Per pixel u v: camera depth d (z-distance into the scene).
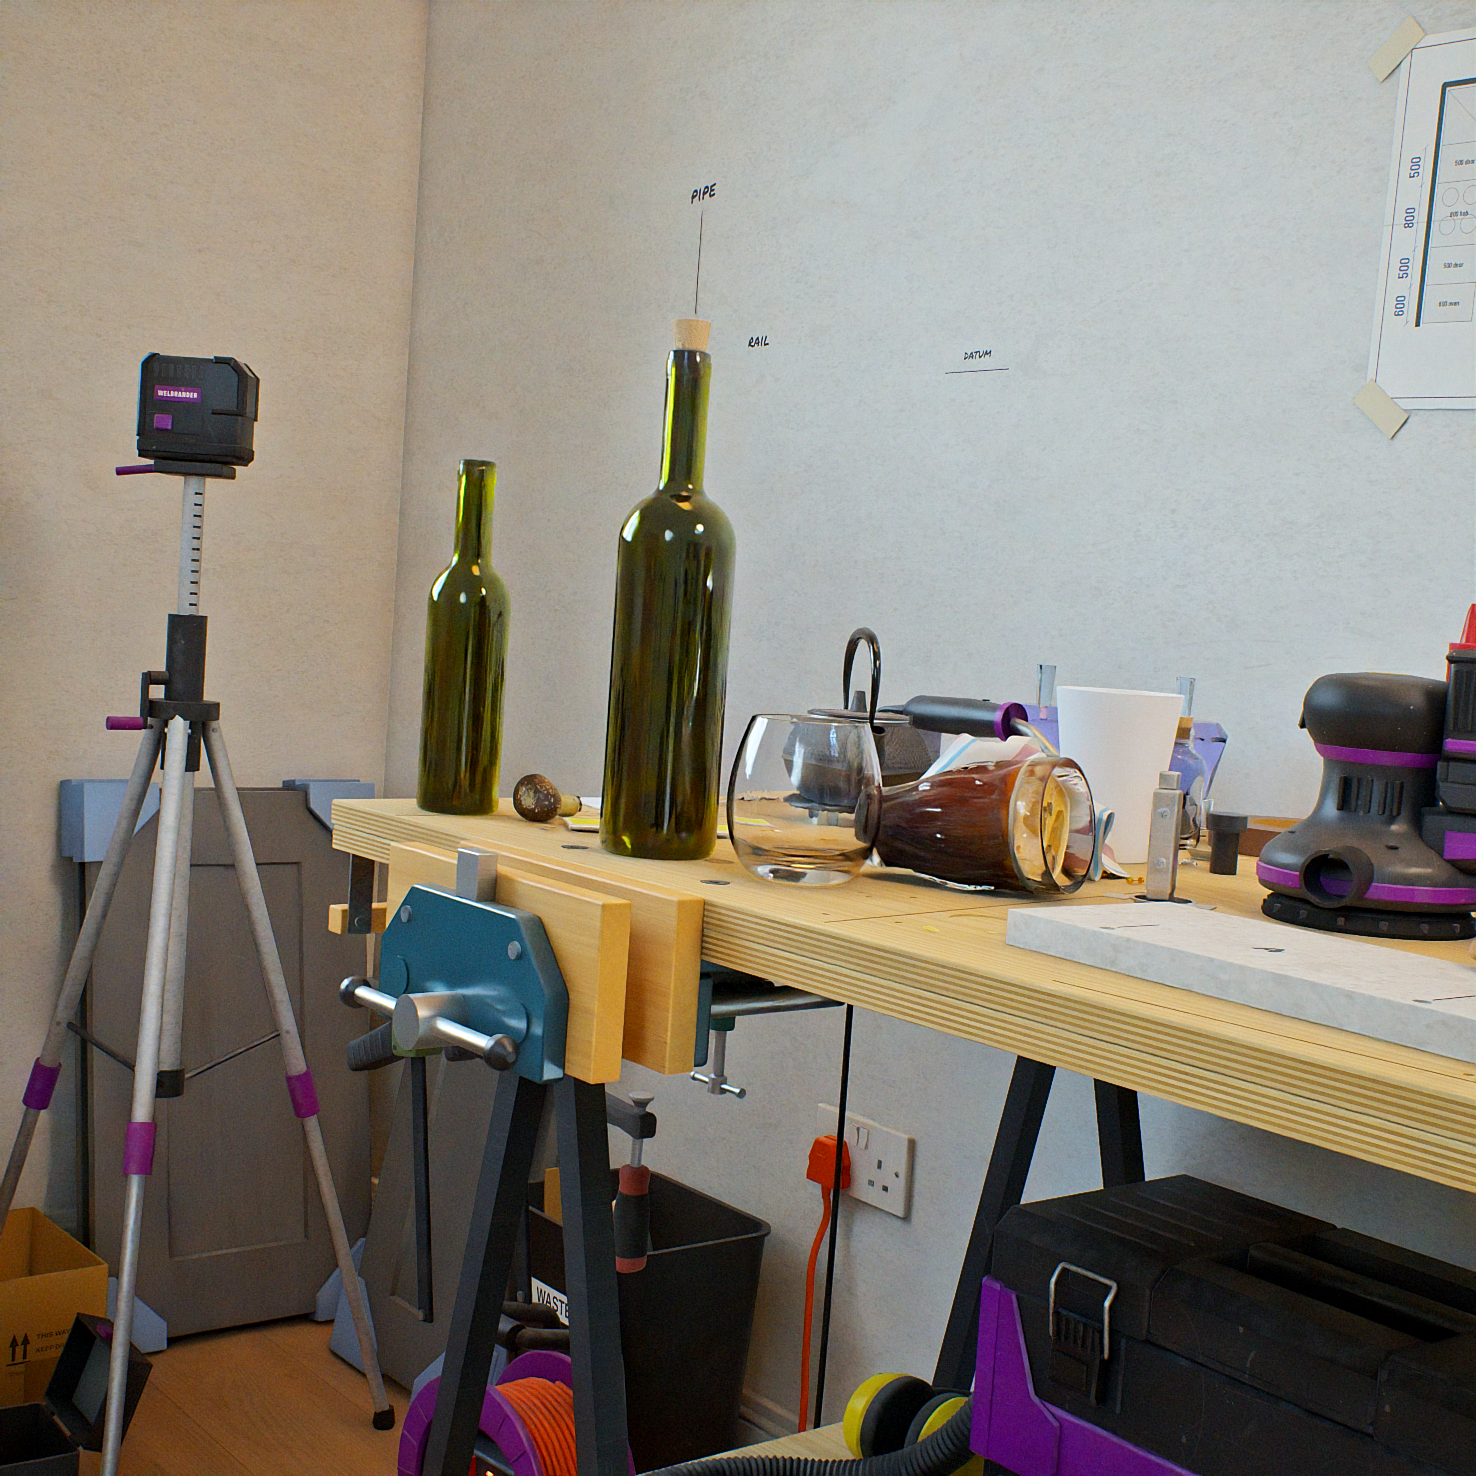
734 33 2.331
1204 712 1.780
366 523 2.917
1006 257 1.980
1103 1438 1.338
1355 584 1.660
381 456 2.921
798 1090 2.212
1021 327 1.963
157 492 2.722
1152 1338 1.306
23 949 2.668
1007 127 1.982
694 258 2.385
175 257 2.707
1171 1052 0.864
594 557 2.543
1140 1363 1.314
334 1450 2.370
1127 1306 1.323
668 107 2.431
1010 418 1.973
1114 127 1.873
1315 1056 0.808
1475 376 1.575
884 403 2.118
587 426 2.560
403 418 2.937
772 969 1.080
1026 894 1.226
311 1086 2.331
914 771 1.472
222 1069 2.715
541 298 2.650
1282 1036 0.842
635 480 2.474
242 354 2.778
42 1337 2.438
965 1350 1.836
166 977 2.210
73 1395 2.265
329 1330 2.745
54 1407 2.221
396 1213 2.621
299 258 2.816
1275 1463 1.229
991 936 1.054
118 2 2.629
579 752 2.563
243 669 2.821
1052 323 1.931
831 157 2.191
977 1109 1.995
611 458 2.516
